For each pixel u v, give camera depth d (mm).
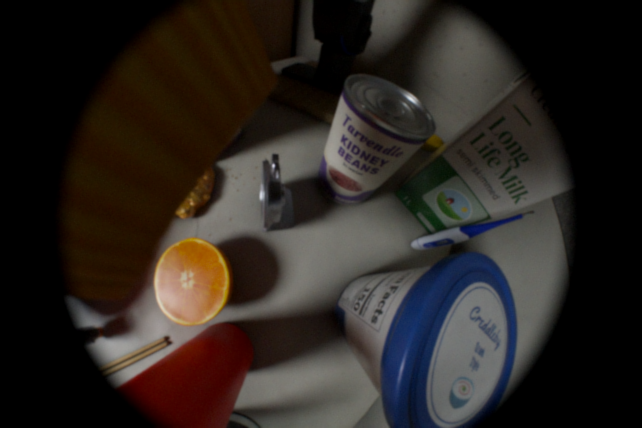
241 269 133
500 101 57
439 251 178
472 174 101
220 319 114
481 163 90
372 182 126
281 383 103
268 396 97
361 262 156
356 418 97
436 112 262
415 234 180
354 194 148
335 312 128
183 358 53
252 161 174
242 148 178
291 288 136
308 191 172
